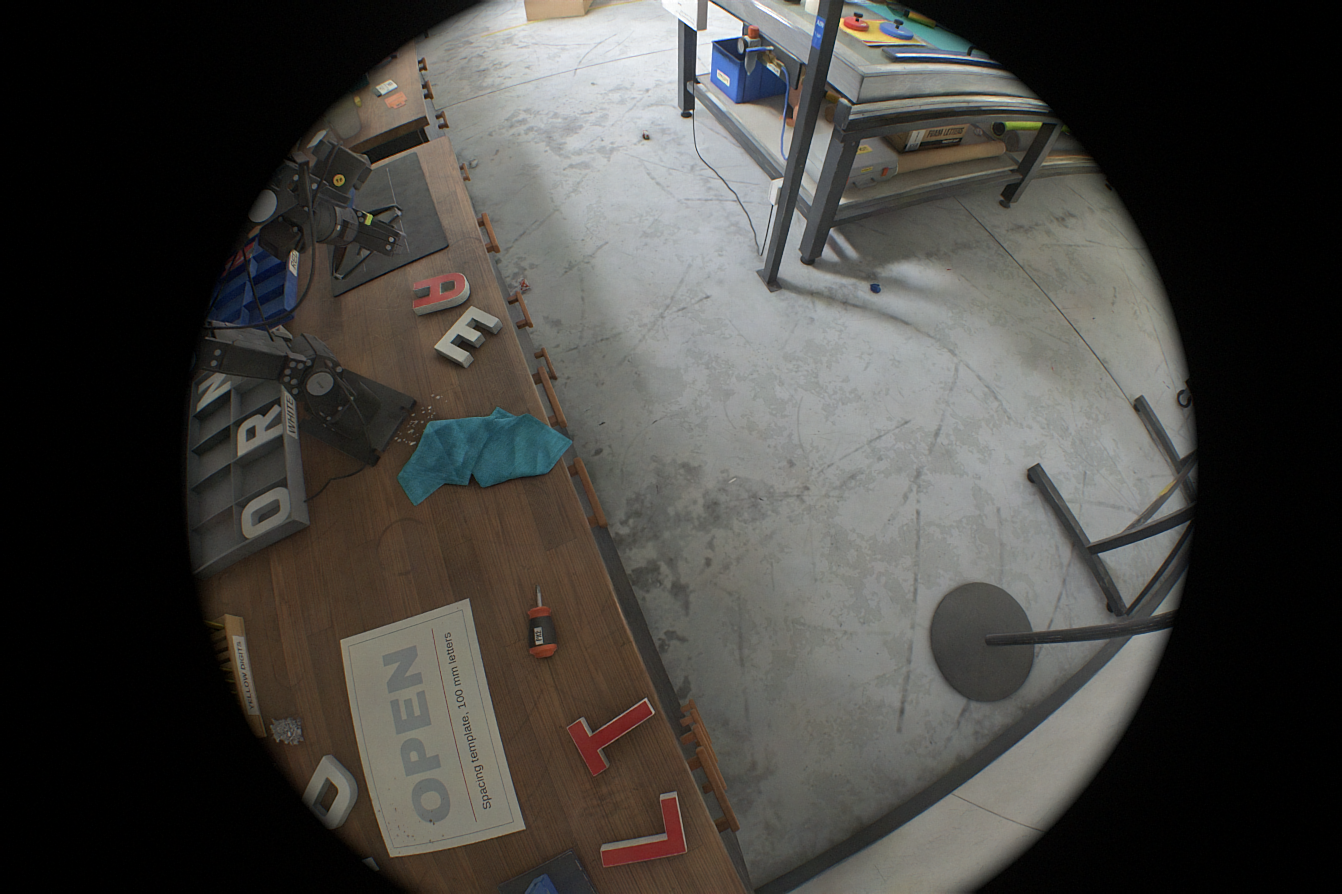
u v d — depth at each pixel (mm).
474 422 669
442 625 573
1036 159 1917
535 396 705
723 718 1330
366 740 514
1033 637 1161
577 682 554
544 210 2126
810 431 1696
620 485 1602
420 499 637
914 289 1980
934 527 1564
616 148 2325
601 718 539
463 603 585
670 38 2890
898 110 1269
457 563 605
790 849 1191
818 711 1339
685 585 1476
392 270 802
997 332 1905
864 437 1691
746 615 1445
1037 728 1214
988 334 1898
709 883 470
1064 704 1241
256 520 608
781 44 1360
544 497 643
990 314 1943
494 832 483
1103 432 1730
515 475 644
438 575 598
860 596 1472
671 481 1611
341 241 508
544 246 2031
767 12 1324
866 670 1385
